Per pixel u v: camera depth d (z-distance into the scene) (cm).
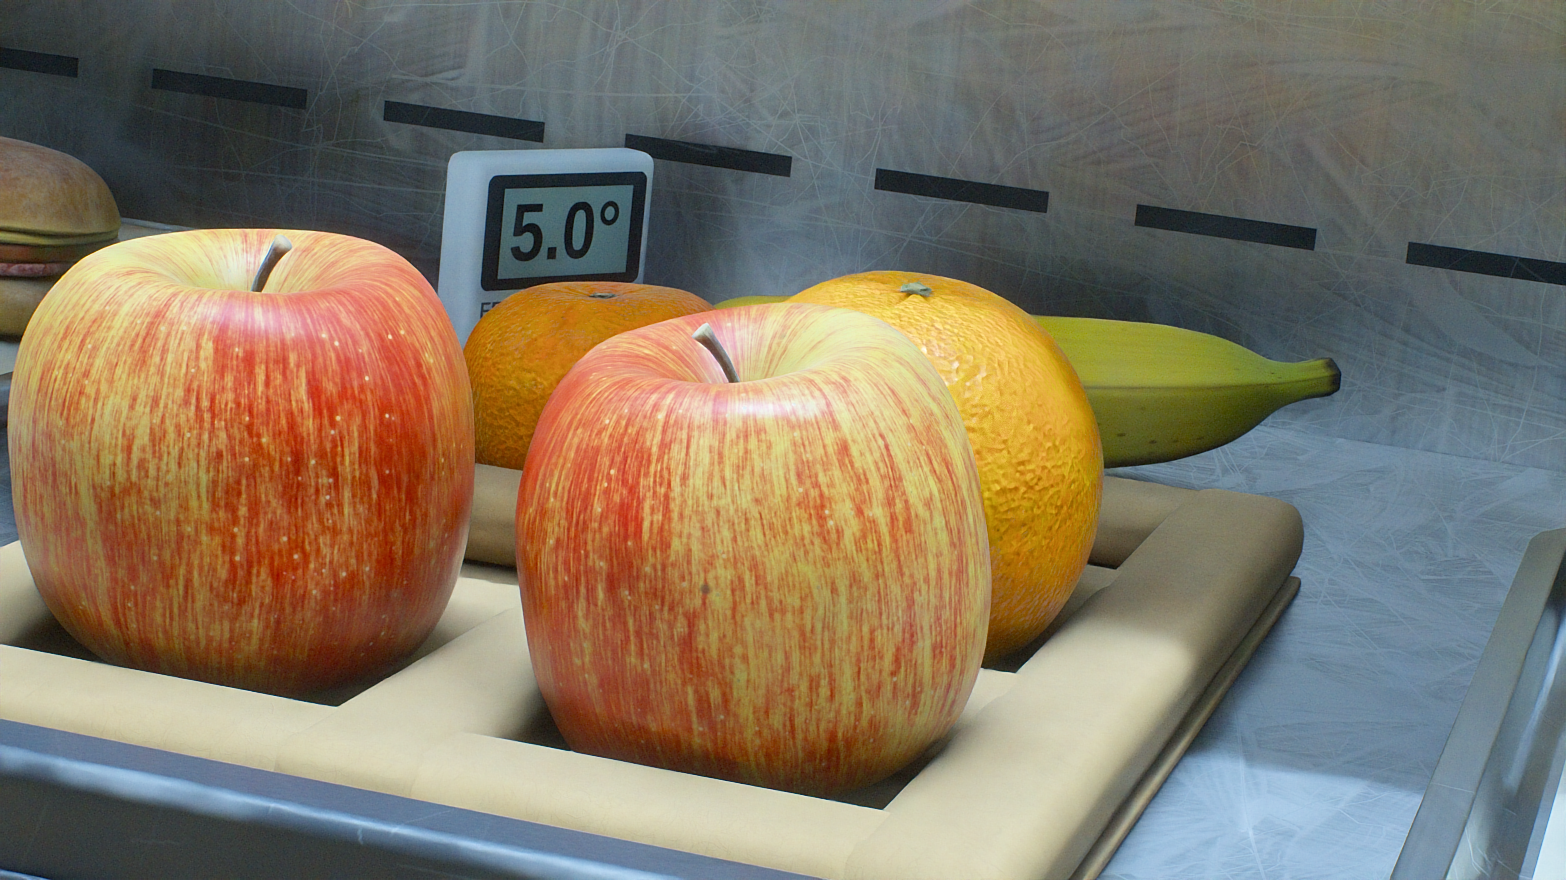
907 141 95.5
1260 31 92.3
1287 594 73.4
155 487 52.2
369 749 50.2
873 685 50.9
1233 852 56.3
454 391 54.6
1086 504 60.4
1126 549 73.2
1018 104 94.5
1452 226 91.7
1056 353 60.8
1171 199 93.7
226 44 100.9
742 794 50.0
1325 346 93.2
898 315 59.4
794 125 96.4
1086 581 65.3
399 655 55.2
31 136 103.2
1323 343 93.2
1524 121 90.7
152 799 38.6
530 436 70.2
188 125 101.7
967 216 95.4
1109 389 83.0
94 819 38.8
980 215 95.3
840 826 49.0
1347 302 92.8
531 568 51.9
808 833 48.7
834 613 50.2
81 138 102.7
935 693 51.8
